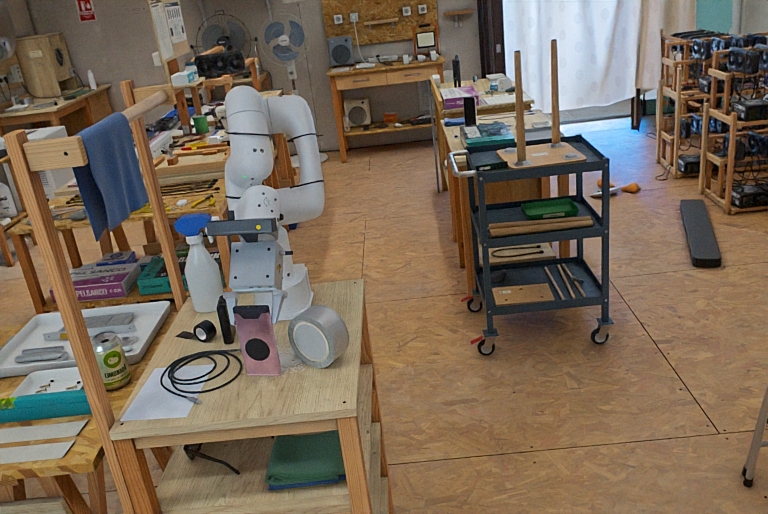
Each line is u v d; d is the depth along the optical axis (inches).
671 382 104.02
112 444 49.92
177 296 67.62
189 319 64.55
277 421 48.99
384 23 242.90
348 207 197.32
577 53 238.85
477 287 128.94
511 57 239.83
